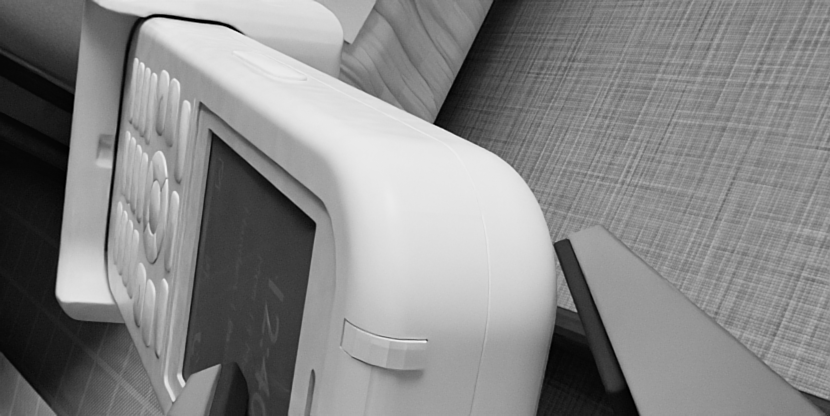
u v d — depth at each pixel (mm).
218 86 143
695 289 584
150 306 174
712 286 576
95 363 728
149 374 173
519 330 98
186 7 202
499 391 99
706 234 595
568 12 786
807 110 581
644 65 697
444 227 96
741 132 610
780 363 525
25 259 919
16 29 516
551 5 806
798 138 578
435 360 95
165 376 162
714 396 83
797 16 617
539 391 103
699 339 92
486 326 97
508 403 100
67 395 752
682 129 646
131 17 203
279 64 150
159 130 177
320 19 223
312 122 111
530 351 99
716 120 628
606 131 696
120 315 214
